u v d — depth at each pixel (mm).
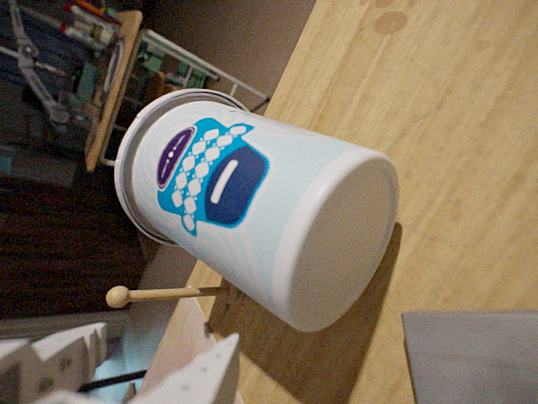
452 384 111
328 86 216
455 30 153
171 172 143
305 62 242
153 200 156
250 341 227
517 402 97
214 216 119
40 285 2033
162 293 180
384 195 134
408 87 167
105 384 1410
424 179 151
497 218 124
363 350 158
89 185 3198
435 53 159
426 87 159
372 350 154
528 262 114
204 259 140
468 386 107
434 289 137
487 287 122
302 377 184
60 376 94
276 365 202
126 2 4278
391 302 151
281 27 1600
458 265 132
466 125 141
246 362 226
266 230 101
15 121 4687
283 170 107
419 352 121
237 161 120
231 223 112
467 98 142
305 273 105
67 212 2507
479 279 125
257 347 220
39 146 4699
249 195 109
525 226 117
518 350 99
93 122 1296
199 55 2464
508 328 102
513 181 123
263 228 102
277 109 259
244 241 108
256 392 212
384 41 186
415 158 156
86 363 110
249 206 107
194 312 292
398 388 141
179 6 3230
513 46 132
